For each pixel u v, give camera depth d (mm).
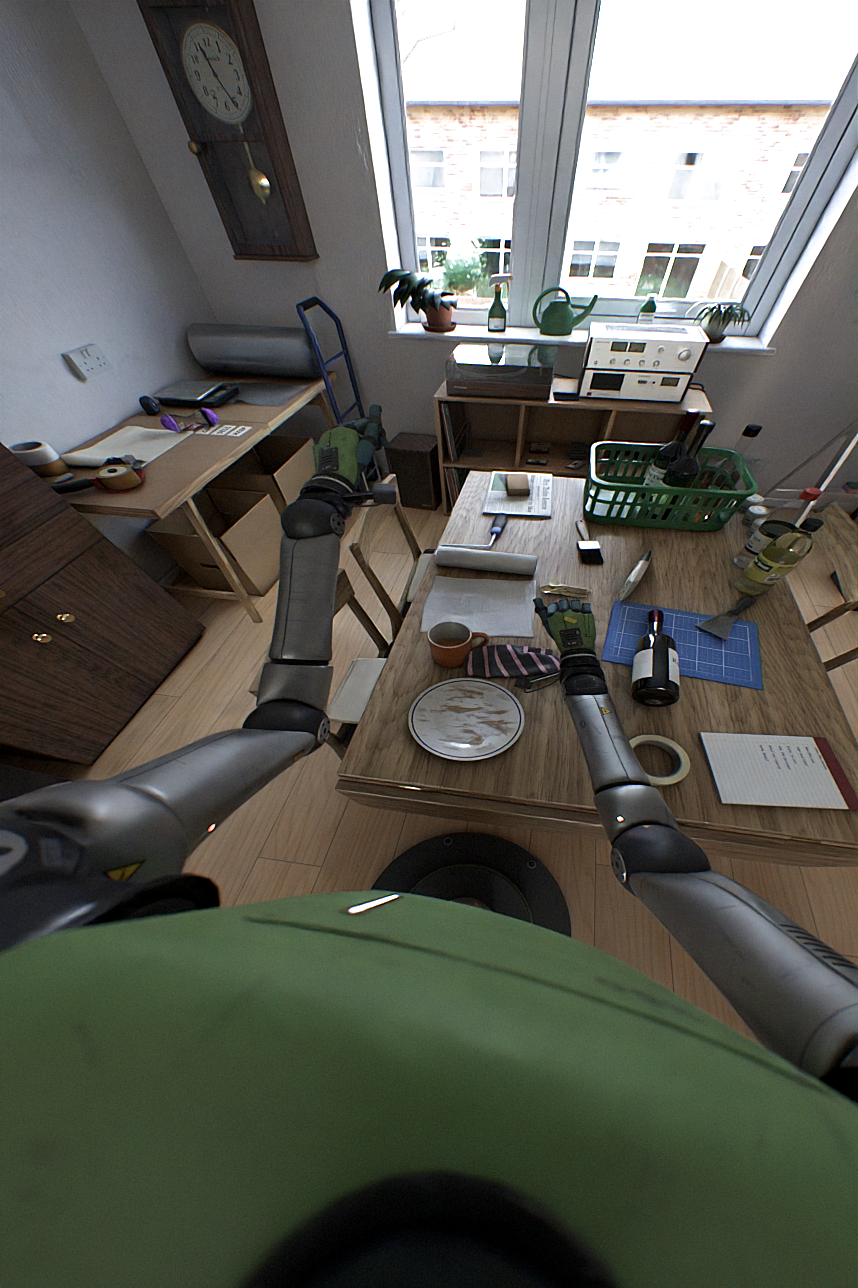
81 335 1468
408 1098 85
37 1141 81
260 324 2004
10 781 1141
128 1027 92
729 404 2046
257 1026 92
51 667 1193
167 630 1564
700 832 656
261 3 1233
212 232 1719
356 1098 85
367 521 1130
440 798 688
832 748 725
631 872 420
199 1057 89
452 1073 88
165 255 1708
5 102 1181
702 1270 72
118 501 1252
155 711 1567
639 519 1134
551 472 2084
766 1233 74
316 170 1523
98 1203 76
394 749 718
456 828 1299
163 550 1954
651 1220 75
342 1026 93
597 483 1051
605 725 599
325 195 1578
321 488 565
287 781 1394
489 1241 74
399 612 1368
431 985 104
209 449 1479
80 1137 81
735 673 826
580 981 140
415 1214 75
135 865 227
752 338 1911
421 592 980
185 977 99
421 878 1169
